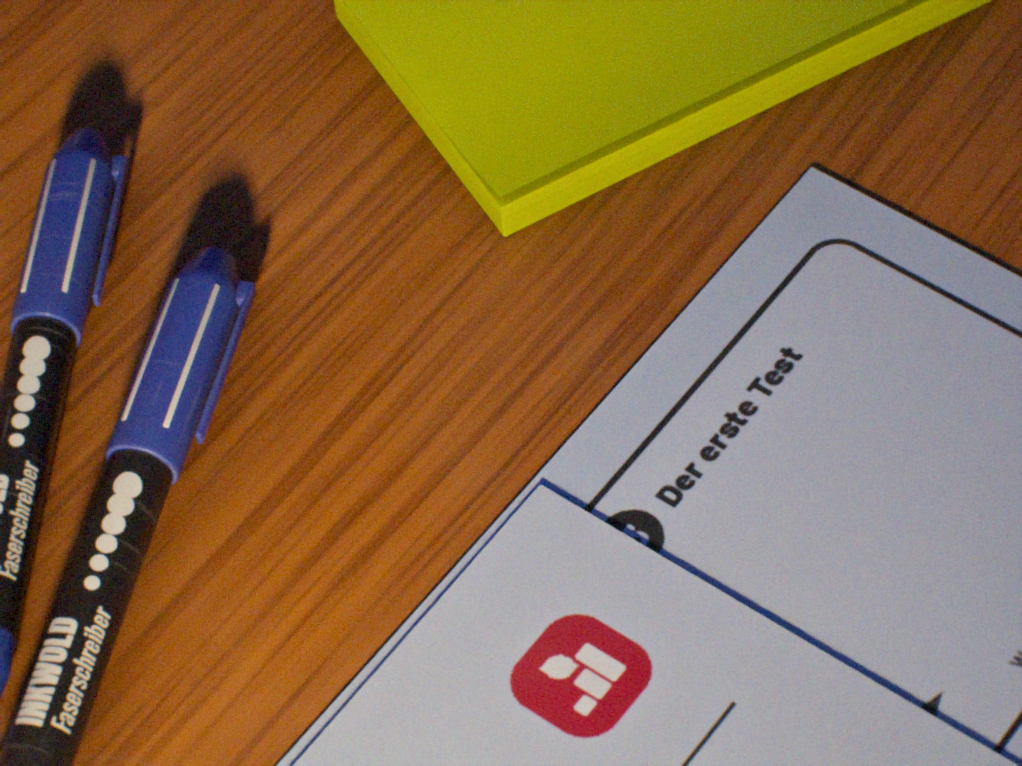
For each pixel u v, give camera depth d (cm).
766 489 47.7
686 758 44.4
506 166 51.4
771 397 49.0
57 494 48.9
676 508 47.6
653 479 48.0
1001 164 52.1
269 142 53.9
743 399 49.0
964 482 47.5
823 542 46.9
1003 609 45.8
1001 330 49.5
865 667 45.3
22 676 46.6
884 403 48.7
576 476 48.2
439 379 49.9
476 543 47.5
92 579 46.1
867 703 44.8
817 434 48.4
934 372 49.0
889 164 52.3
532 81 53.0
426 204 52.6
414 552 47.6
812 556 46.8
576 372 49.8
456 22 54.1
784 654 45.5
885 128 52.9
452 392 49.7
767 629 45.8
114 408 50.1
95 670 45.4
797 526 47.2
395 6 54.6
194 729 45.7
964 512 47.1
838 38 53.2
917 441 48.1
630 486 48.0
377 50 54.1
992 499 47.2
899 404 48.6
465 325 50.6
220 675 46.3
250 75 55.1
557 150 51.5
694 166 52.7
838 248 51.0
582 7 54.1
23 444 48.1
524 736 44.9
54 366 49.3
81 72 55.6
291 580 47.4
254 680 46.2
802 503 47.5
